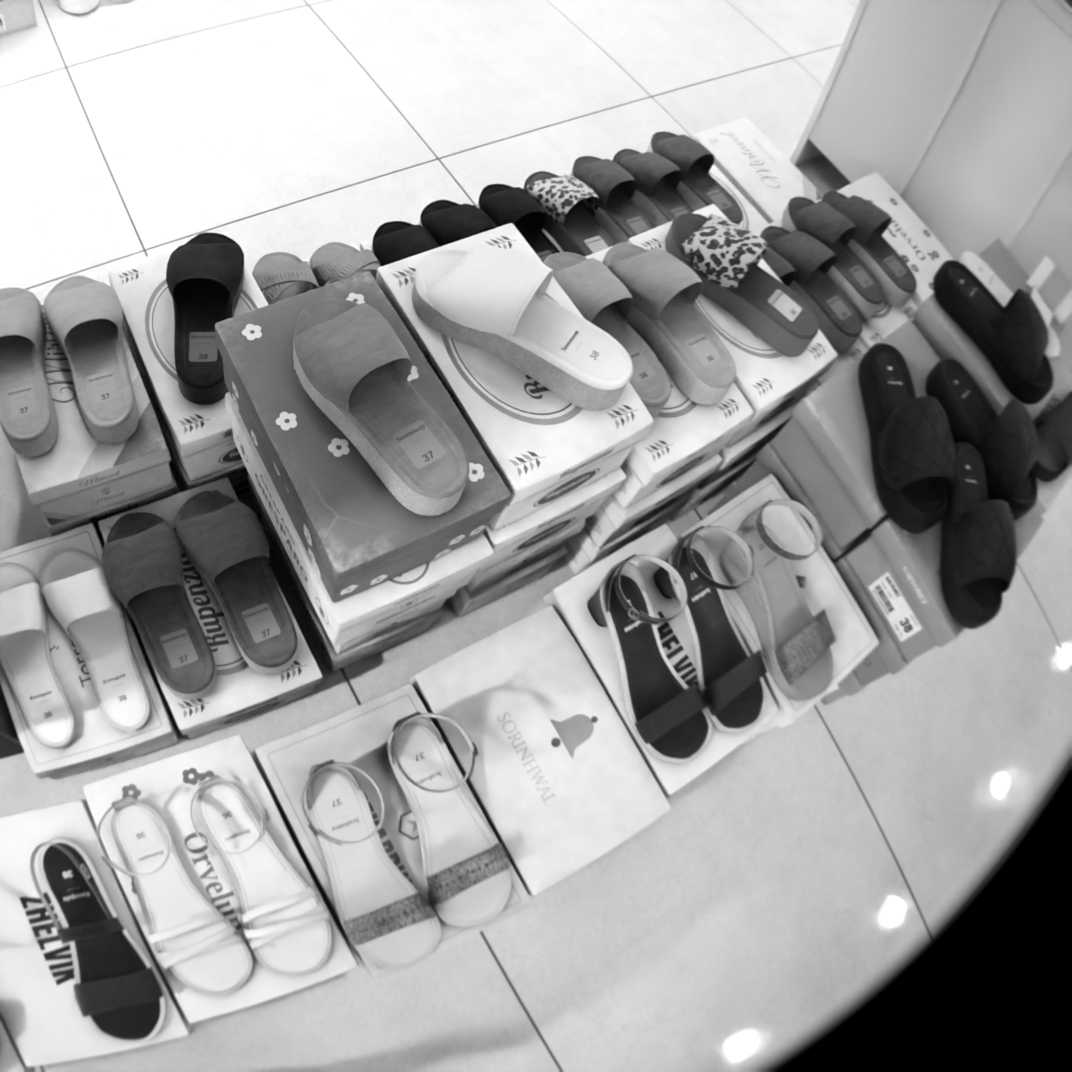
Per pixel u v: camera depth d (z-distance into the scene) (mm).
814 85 1900
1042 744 788
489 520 837
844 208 1217
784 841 823
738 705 786
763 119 1794
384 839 735
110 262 1514
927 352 957
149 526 1047
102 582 995
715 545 931
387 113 1767
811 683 771
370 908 678
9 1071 533
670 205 1393
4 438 1288
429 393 862
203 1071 681
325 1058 695
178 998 614
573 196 1336
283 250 1529
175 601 981
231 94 1808
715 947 736
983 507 705
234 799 757
